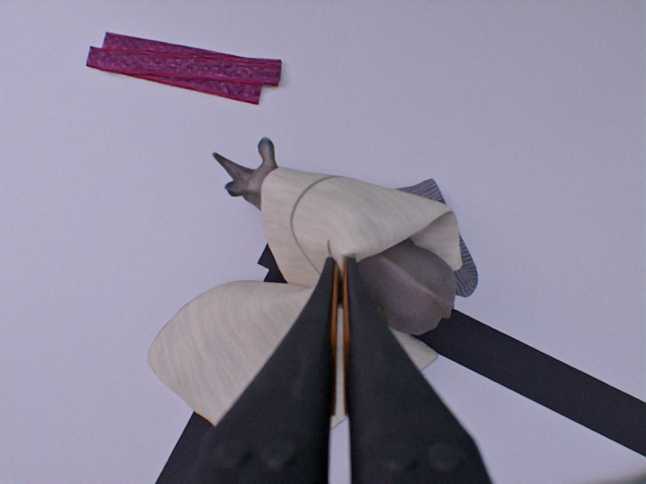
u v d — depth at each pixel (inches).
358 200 6.76
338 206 6.57
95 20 10.16
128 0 10.20
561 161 9.52
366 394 3.03
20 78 10.02
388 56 9.90
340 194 6.85
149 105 9.88
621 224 9.33
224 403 8.36
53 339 9.29
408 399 2.93
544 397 8.93
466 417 8.92
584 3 9.95
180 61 9.80
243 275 9.37
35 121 9.89
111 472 8.94
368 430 2.69
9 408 9.14
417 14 10.00
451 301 7.31
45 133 9.85
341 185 7.14
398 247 7.24
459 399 8.97
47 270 9.47
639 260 9.23
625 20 9.88
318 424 2.80
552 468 8.77
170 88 9.91
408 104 9.75
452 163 9.57
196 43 10.03
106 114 9.87
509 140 9.60
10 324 9.35
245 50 9.99
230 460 2.37
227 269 9.39
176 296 9.35
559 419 8.88
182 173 9.67
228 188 7.51
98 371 9.19
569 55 9.81
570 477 8.74
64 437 9.04
